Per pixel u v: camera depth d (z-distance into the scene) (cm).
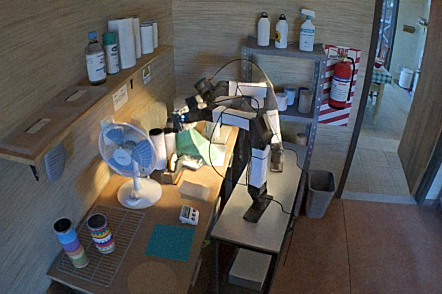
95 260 104.7
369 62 191.5
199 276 172.5
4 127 74.2
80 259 96.5
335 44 191.0
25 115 83.5
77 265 97.3
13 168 79.9
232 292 161.0
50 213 100.9
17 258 80.6
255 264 167.0
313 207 233.8
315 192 223.9
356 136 224.6
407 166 282.3
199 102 131.4
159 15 179.1
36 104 88.3
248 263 167.7
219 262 204.8
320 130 228.9
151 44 142.1
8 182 77.7
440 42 211.7
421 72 262.9
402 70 502.6
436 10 214.0
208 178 150.0
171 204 133.9
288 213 138.5
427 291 167.5
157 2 171.9
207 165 158.8
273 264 125.8
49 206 100.3
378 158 314.3
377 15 172.0
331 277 190.6
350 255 206.1
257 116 121.6
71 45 101.7
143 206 130.2
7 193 77.3
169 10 193.5
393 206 248.6
